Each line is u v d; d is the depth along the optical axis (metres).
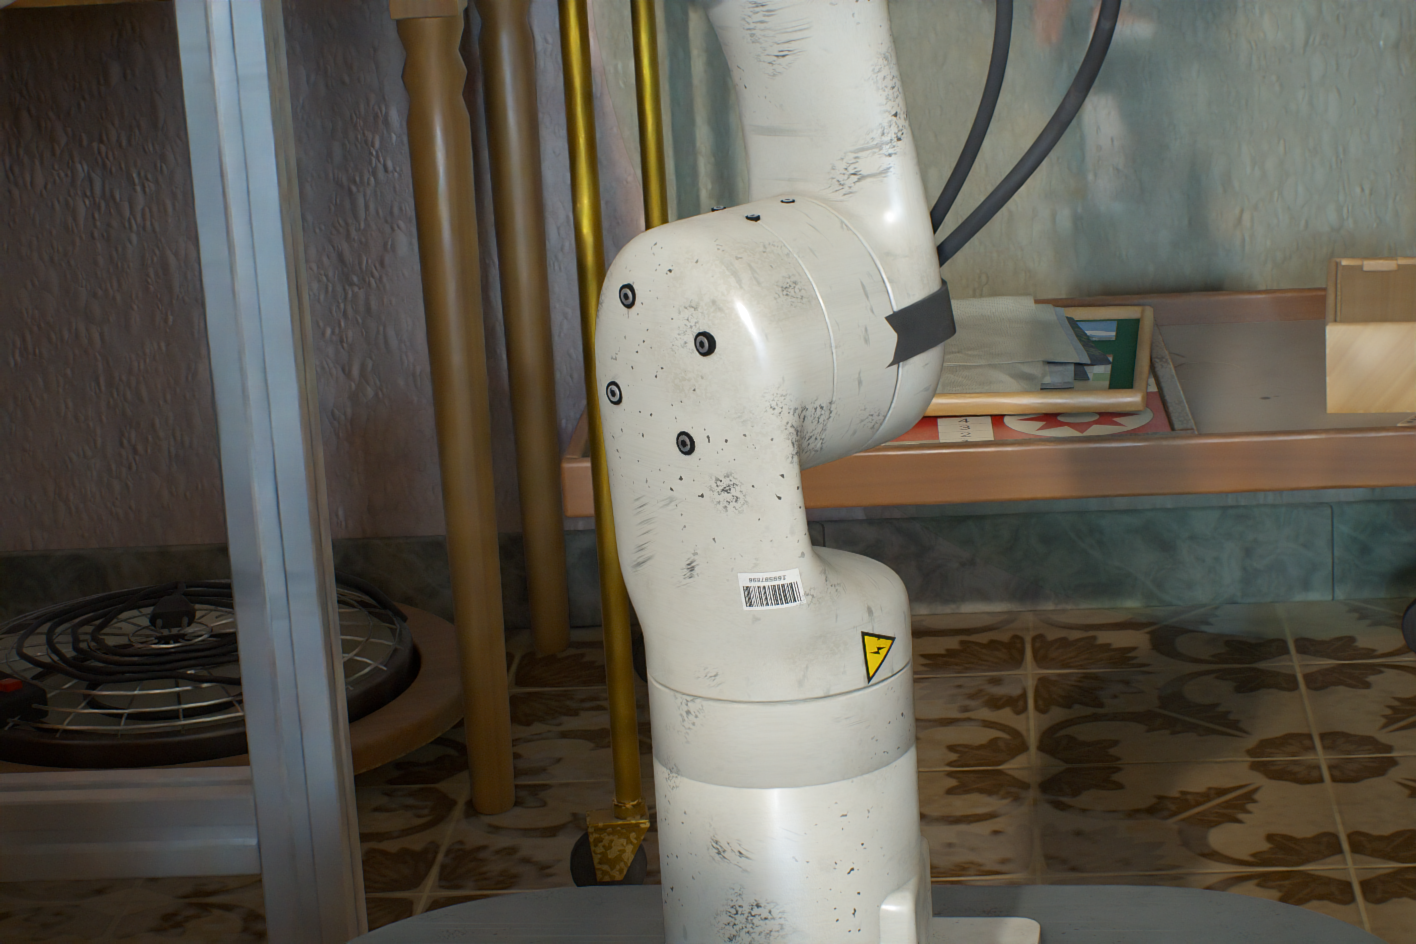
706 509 1.146
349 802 1.870
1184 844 2.283
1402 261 2.425
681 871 1.198
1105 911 1.432
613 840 2.229
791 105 1.170
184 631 2.576
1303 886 2.203
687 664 1.170
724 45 1.181
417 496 2.793
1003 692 2.591
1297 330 2.492
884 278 1.153
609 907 1.469
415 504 2.795
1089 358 2.337
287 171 1.776
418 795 2.457
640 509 1.171
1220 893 1.443
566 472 2.188
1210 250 2.692
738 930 1.187
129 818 1.849
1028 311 2.425
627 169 2.708
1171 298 2.525
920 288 1.161
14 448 2.807
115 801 1.848
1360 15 2.634
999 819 2.346
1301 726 2.482
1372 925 2.138
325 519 1.832
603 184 2.713
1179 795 2.368
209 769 1.883
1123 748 2.462
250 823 1.845
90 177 2.741
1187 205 2.683
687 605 1.164
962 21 2.658
